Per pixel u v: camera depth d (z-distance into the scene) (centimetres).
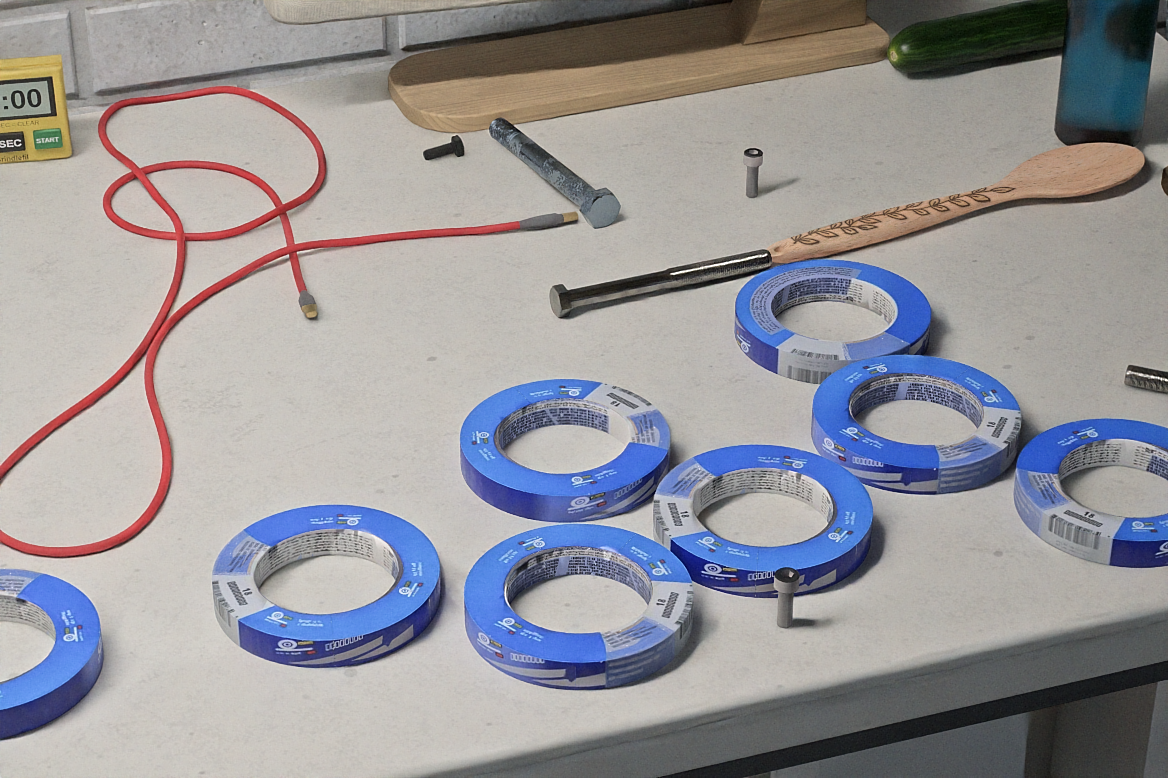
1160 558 142.8
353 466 151.1
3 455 151.9
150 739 130.9
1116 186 179.5
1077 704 191.6
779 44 194.9
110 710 132.8
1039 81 193.0
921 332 160.0
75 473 150.4
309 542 143.2
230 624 136.9
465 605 137.3
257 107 189.1
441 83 189.3
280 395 157.3
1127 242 173.1
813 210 176.6
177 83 192.7
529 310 165.6
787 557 140.8
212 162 180.9
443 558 143.7
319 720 132.2
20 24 185.9
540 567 141.4
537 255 171.4
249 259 170.8
